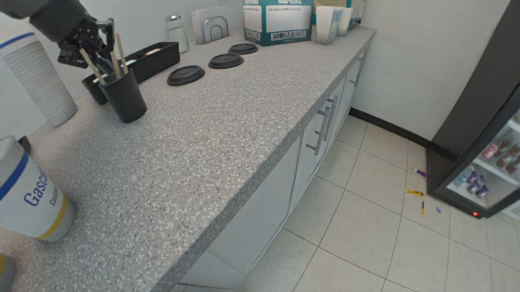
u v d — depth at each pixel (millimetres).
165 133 239
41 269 93
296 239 968
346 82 789
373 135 1560
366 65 1358
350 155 1396
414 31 942
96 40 197
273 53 465
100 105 323
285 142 238
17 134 243
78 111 319
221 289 437
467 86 841
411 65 1117
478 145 630
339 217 1046
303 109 269
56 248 112
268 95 299
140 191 173
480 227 815
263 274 836
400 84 1271
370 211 1055
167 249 133
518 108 399
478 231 800
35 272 89
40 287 81
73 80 345
